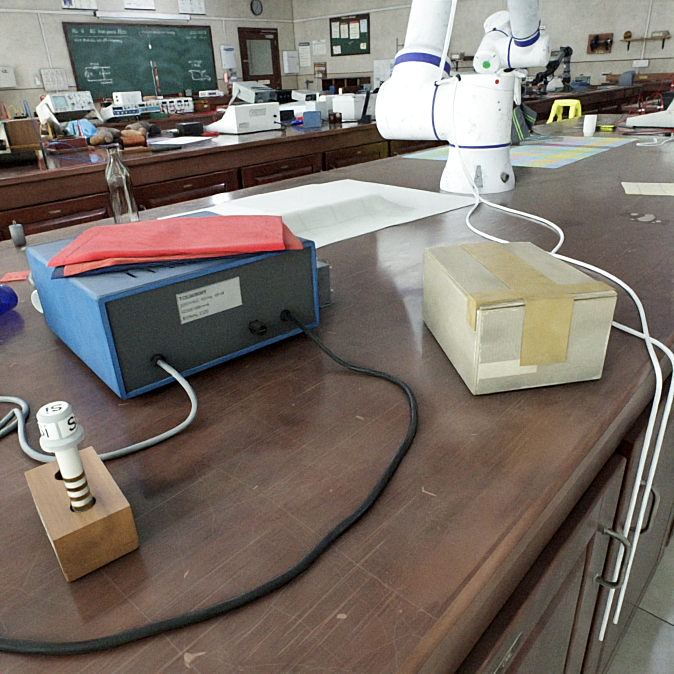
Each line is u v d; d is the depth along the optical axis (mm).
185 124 3301
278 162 3073
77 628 344
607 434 525
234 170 2871
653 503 738
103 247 633
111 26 10120
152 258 592
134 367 571
